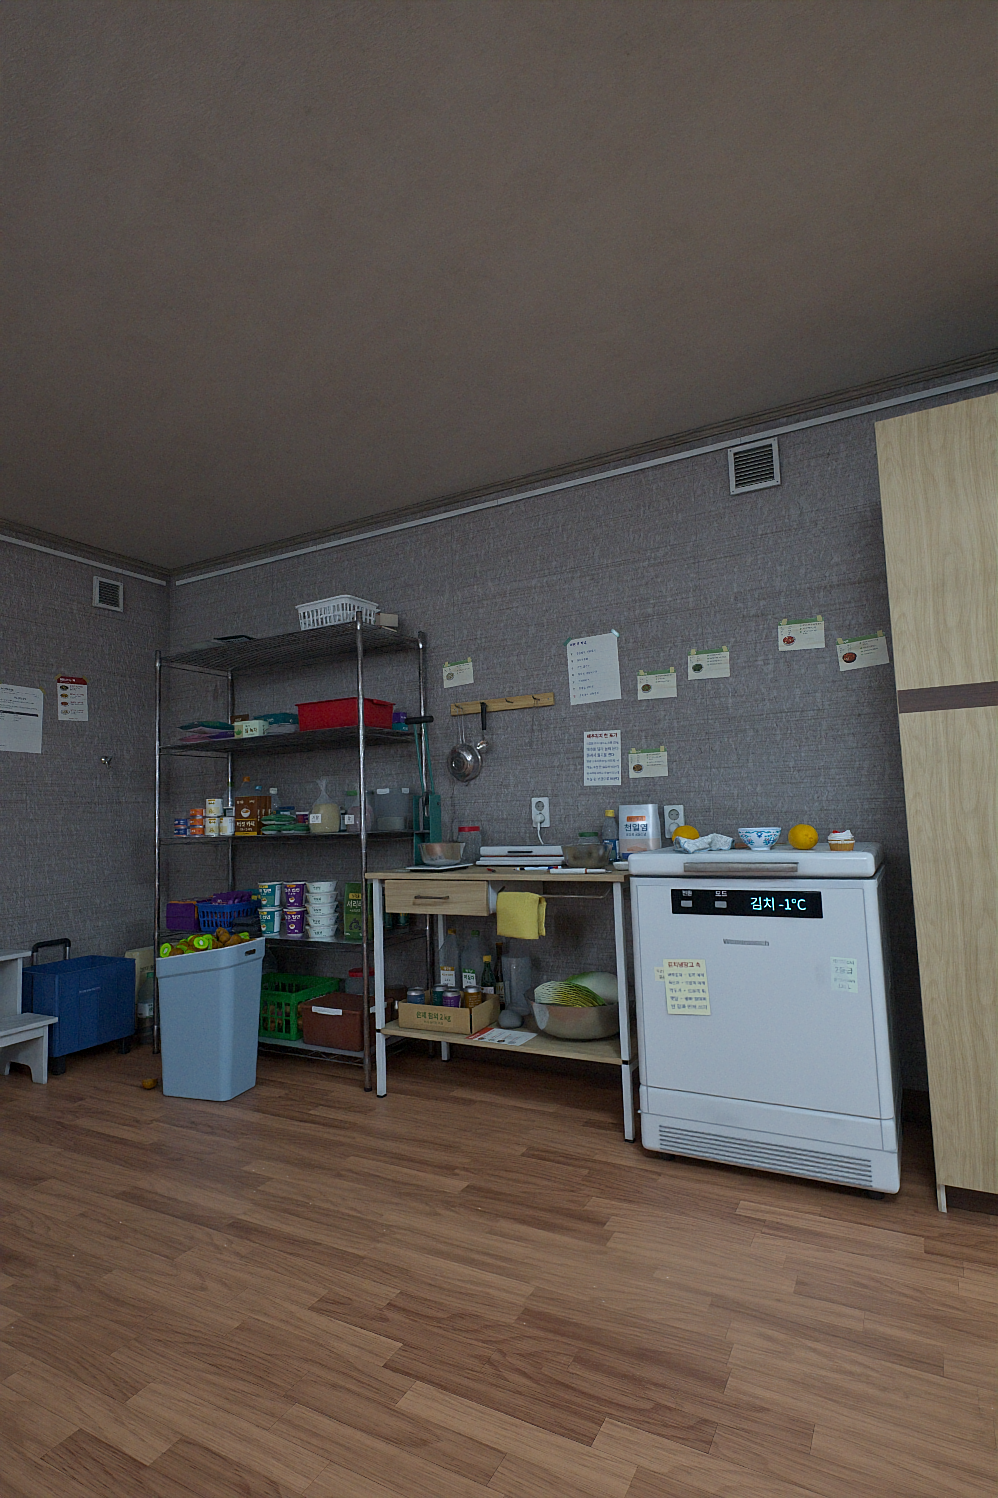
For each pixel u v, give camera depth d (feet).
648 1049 7.280
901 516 6.585
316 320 7.108
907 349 7.891
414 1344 4.848
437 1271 5.615
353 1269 5.676
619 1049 8.070
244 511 11.421
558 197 5.781
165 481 10.332
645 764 9.521
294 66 4.706
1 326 7.039
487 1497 3.745
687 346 7.708
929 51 4.750
